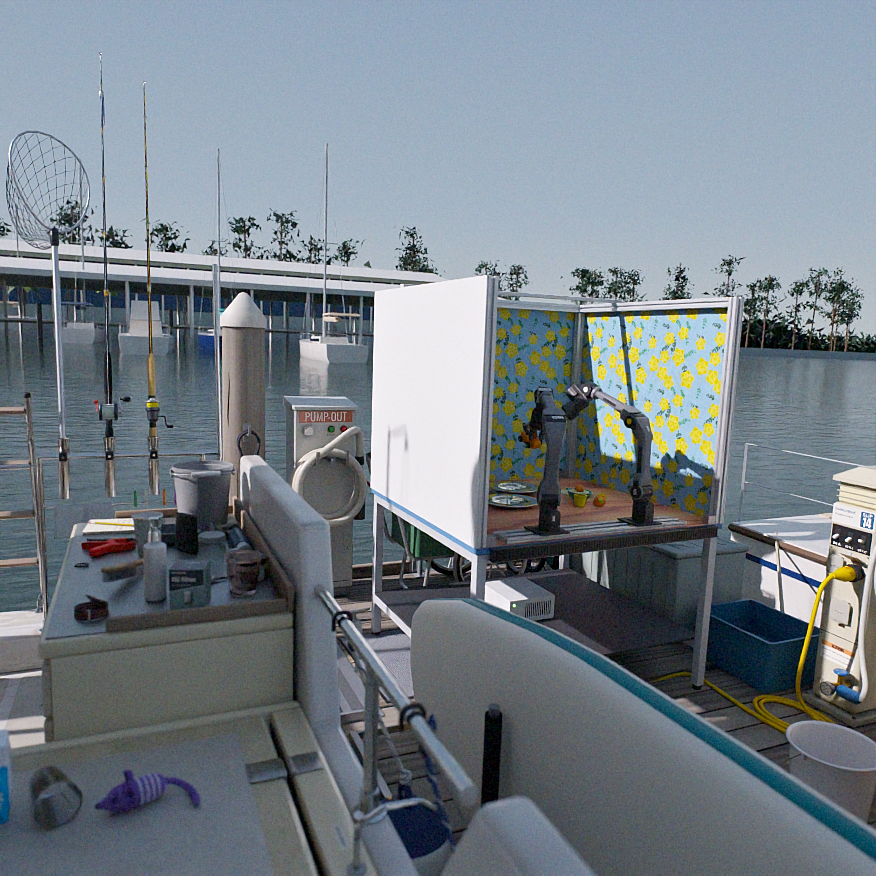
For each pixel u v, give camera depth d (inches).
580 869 26.59
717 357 118.15
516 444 149.38
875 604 110.49
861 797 83.40
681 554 137.27
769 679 121.17
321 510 155.87
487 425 96.36
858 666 111.44
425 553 153.54
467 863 30.94
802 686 124.92
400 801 43.14
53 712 55.36
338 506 157.31
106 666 56.42
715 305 116.23
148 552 62.20
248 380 147.92
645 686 53.39
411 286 115.67
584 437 151.66
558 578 150.16
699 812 43.90
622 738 50.90
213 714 59.71
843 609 112.60
